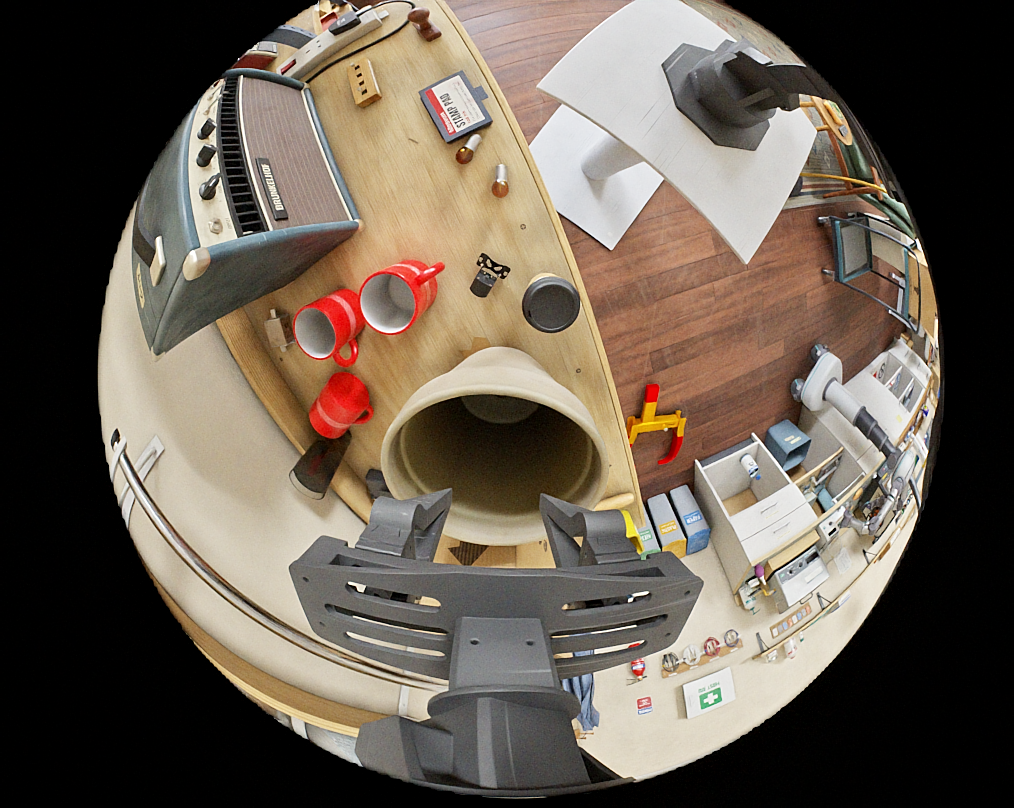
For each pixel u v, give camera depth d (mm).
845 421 1274
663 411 1630
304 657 253
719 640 1084
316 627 68
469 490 413
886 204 402
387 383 490
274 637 229
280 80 155
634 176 1046
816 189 921
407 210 361
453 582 72
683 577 81
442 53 241
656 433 1707
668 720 708
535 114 934
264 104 149
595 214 1136
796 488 1220
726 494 1911
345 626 69
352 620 70
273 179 190
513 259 399
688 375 1519
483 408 501
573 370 482
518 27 684
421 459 374
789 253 1154
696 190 345
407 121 296
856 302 1233
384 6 154
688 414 1647
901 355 1123
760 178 318
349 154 311
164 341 132
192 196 94
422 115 294
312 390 497
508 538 366
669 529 1717
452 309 432
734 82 187
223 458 320
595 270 1264
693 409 1630
